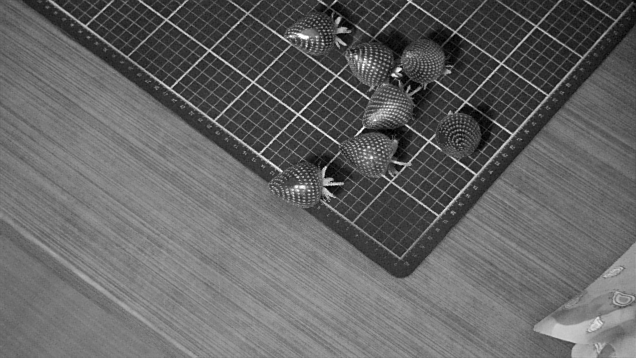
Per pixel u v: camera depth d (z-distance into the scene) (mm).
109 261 1467
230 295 1451
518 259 1463
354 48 1510
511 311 1441
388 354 1425
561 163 1506
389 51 1517
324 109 1530
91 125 1529
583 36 1563
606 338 1349
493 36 1564
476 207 1487
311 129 1521
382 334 1433
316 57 1556
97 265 1465
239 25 1572
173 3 1584
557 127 1522
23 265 2313
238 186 1499
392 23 1571
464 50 1557
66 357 2250
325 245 1472
